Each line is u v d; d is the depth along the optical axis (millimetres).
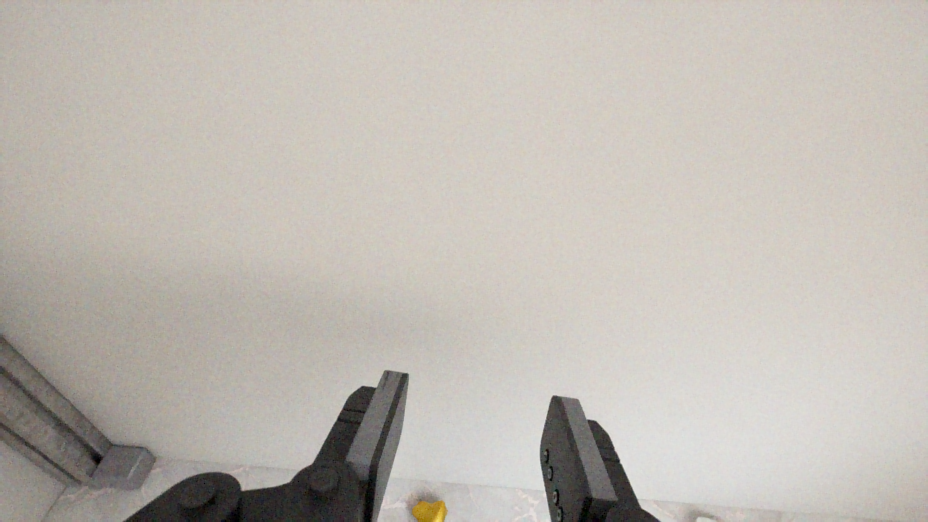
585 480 84
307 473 74
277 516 70
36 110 207
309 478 73
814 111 199
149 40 184
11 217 255
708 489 548
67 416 419
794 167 219
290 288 294
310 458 507
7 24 181
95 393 407
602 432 106
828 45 179
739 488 543
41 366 374
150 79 195
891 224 244
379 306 306
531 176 227
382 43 182
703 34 177
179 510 63
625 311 303
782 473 505
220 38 182
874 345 324
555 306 301
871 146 210
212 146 219
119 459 478
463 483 554
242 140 216
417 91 196
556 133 209
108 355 359
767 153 214
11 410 359
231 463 524
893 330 311
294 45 184
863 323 306
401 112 204
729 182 227
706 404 394
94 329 334
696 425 424
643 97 196
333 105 202
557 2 170
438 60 187
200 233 261
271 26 179
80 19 179
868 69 185
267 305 308
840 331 313
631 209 240
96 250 273
